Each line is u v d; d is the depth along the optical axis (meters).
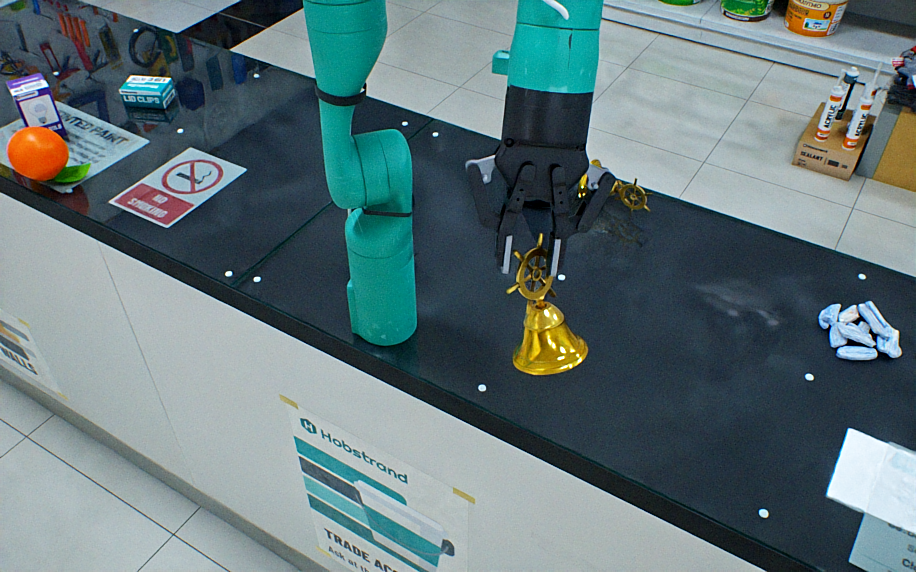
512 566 1.412
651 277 1.325
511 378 1.167
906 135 3.101
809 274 1.330
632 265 1.347
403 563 1.664
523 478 1.221
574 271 1.336
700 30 4.095
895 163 3.186
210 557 2.069
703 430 1.099
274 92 1.765
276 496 1.829
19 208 1.637
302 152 1.594
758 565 0.993
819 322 1.249
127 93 1.680
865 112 3.096
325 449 1.538
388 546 1.653
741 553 0.997
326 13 0.868
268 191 1.500
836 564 0.956
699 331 1.236
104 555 2.073
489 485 1.288
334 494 1.643
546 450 1.091
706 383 1.160
